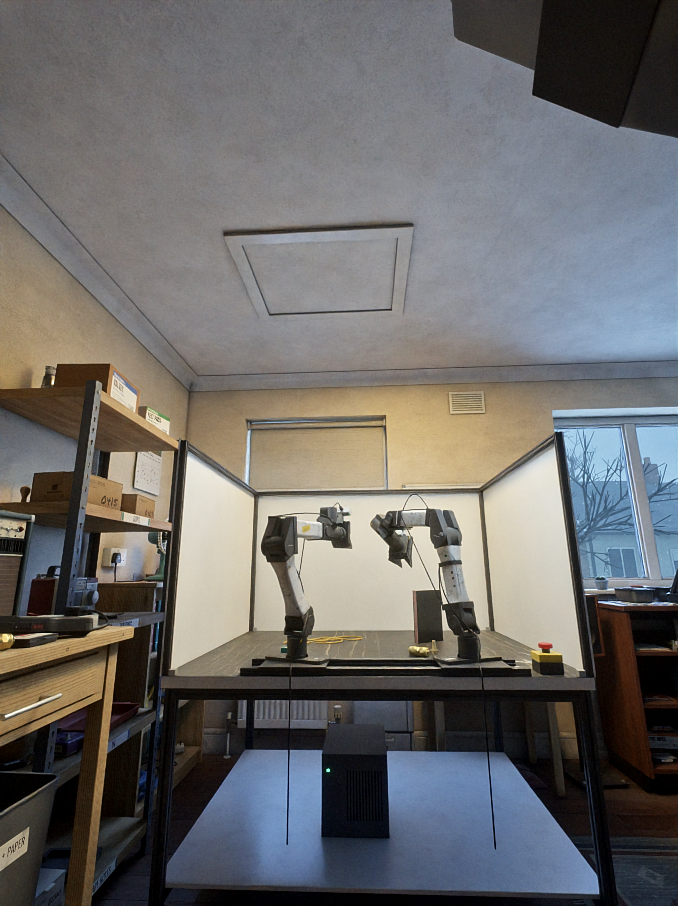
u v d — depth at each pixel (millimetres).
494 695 1310
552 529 1561
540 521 1667
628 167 1617
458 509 2476
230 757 2699
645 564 3075
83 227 1878
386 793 1492
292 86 1338
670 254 2068
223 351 2943
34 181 1655
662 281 2262
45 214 1796
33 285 1805
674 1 84
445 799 1708
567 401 3185
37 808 1073
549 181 1673
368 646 1854
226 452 3241
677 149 1549
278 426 3343
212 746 2768
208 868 1321
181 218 1834
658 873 1634
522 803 1674
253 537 2478
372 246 1992
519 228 1903
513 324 2647
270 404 3311
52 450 1893
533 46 120
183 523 1544
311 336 2764
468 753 2134
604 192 1724
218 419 3306
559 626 1521
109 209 1786
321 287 2277
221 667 1470
